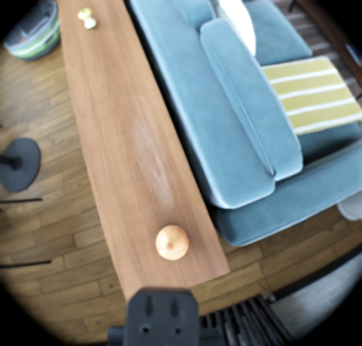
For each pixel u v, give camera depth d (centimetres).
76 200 127.2
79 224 123.4
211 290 108.9
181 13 56.8
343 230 109.4
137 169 54.0
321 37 141.4
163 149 54.7
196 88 50.8
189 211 50.4
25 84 153.9
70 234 122.4
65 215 125.5
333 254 106.9
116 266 48.7
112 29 66.6
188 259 47.8
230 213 60.6
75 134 138.1
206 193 74.7
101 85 61.2
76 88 61.8
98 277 115.1
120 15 68.1
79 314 110.3
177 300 11.5
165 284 46.9
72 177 131.0
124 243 49.9
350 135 79.8
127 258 48.9
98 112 59.0
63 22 70.5
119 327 16.0
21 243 123.3
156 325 10.7
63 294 113.8
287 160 41.0
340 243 107.9
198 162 60.6
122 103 59.0
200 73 51.8
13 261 120.7
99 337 106.2
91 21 65.8
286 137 41.3
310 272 106.0
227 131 47.5
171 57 53.8
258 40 93.9
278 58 92.1
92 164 55.4
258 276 108.5
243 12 69.9
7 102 151.7
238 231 59.1
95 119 58.5
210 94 50.1
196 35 55.0
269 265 109.4
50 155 136.2
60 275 116.8
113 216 51.6
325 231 110.6
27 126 143.7
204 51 53.4
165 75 58.6
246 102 44.9
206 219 49.7
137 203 51.9
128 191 52.8
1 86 157.3
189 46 54.1
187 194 51.4
